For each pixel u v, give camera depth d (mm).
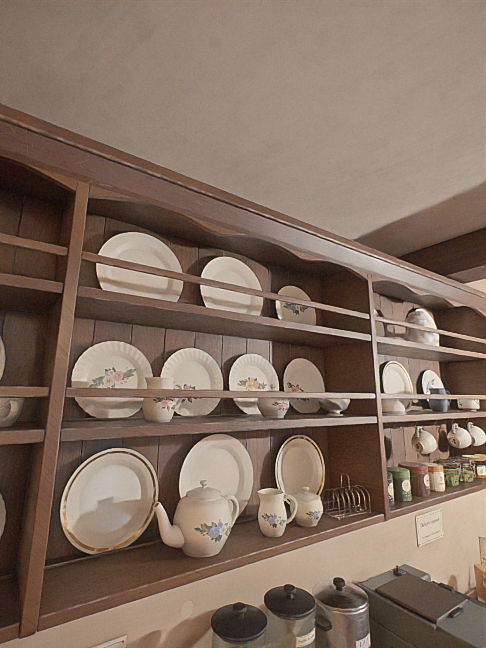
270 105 815
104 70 731
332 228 1408
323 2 600
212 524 763
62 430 620
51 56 702
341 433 1234
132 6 610
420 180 1091
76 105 820
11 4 608
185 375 996
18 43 676
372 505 1100
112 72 735
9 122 626
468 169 1036
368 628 956
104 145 714
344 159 998
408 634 988
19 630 541
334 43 670
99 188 733
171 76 743
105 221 955
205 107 822
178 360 990
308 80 749
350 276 1293
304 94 784
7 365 770
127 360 913
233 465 1032
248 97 793
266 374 1159
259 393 878
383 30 645
